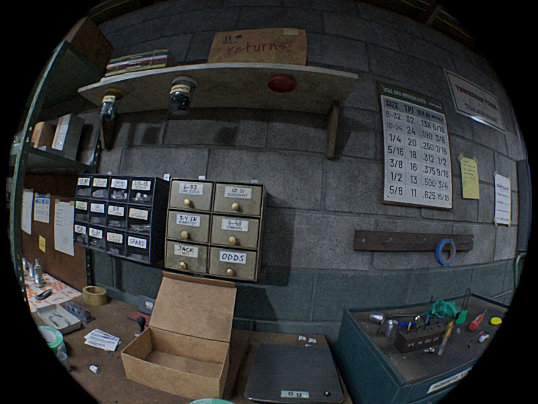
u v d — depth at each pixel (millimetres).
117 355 431
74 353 342
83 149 874
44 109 914
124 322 632
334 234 809
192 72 596
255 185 679
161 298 602
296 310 794
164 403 313
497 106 819
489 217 785
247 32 613
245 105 822
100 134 794
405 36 865
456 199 800
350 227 809
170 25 905
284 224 817
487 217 786
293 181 827
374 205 812
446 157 803
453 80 836
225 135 845
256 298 802
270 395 382
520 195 764
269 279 806
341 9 884
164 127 857
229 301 628
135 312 714
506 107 822
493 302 531
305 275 803
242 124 847
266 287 804
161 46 893
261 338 724
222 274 639
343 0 896
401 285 786
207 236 648
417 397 268
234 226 646
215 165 839
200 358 523
